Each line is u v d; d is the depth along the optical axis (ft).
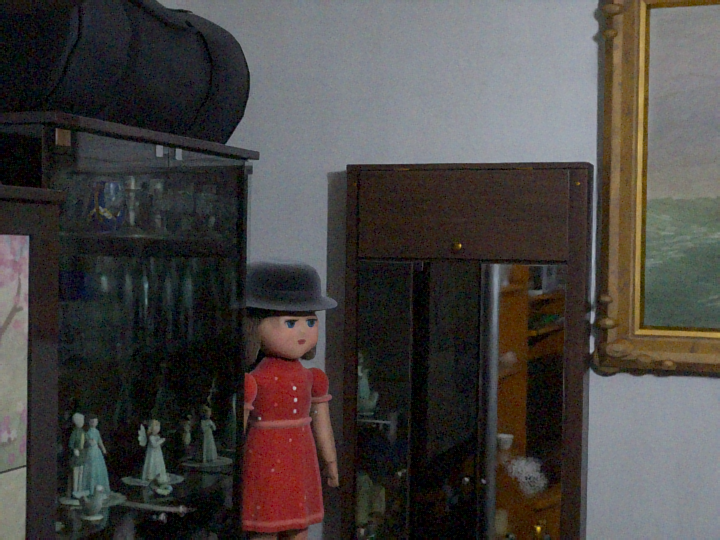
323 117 9.423
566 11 8.684
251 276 8.681
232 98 8.176
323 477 9.460
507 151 8.863
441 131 9.055
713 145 8.239
